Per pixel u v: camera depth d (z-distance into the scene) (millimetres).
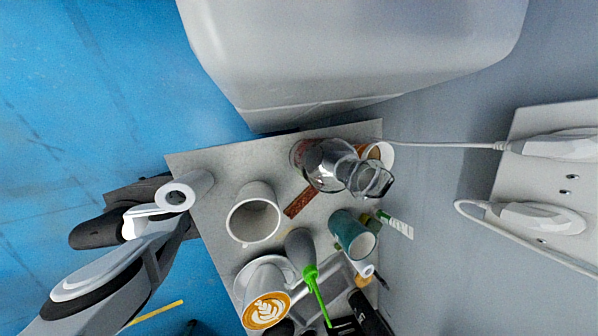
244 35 59
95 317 272
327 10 65
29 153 639
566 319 163
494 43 112
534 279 178
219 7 53
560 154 117
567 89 134
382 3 73
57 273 775
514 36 116
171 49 710
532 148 129
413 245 335
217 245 268
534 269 176
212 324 1196
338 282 382
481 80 182
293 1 60
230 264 287
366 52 80
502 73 166
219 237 266
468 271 243
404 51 88
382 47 82
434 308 320
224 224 263
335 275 371
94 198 750
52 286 781
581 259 131
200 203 240
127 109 710
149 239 422
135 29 654
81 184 720
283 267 298
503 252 198
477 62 122
